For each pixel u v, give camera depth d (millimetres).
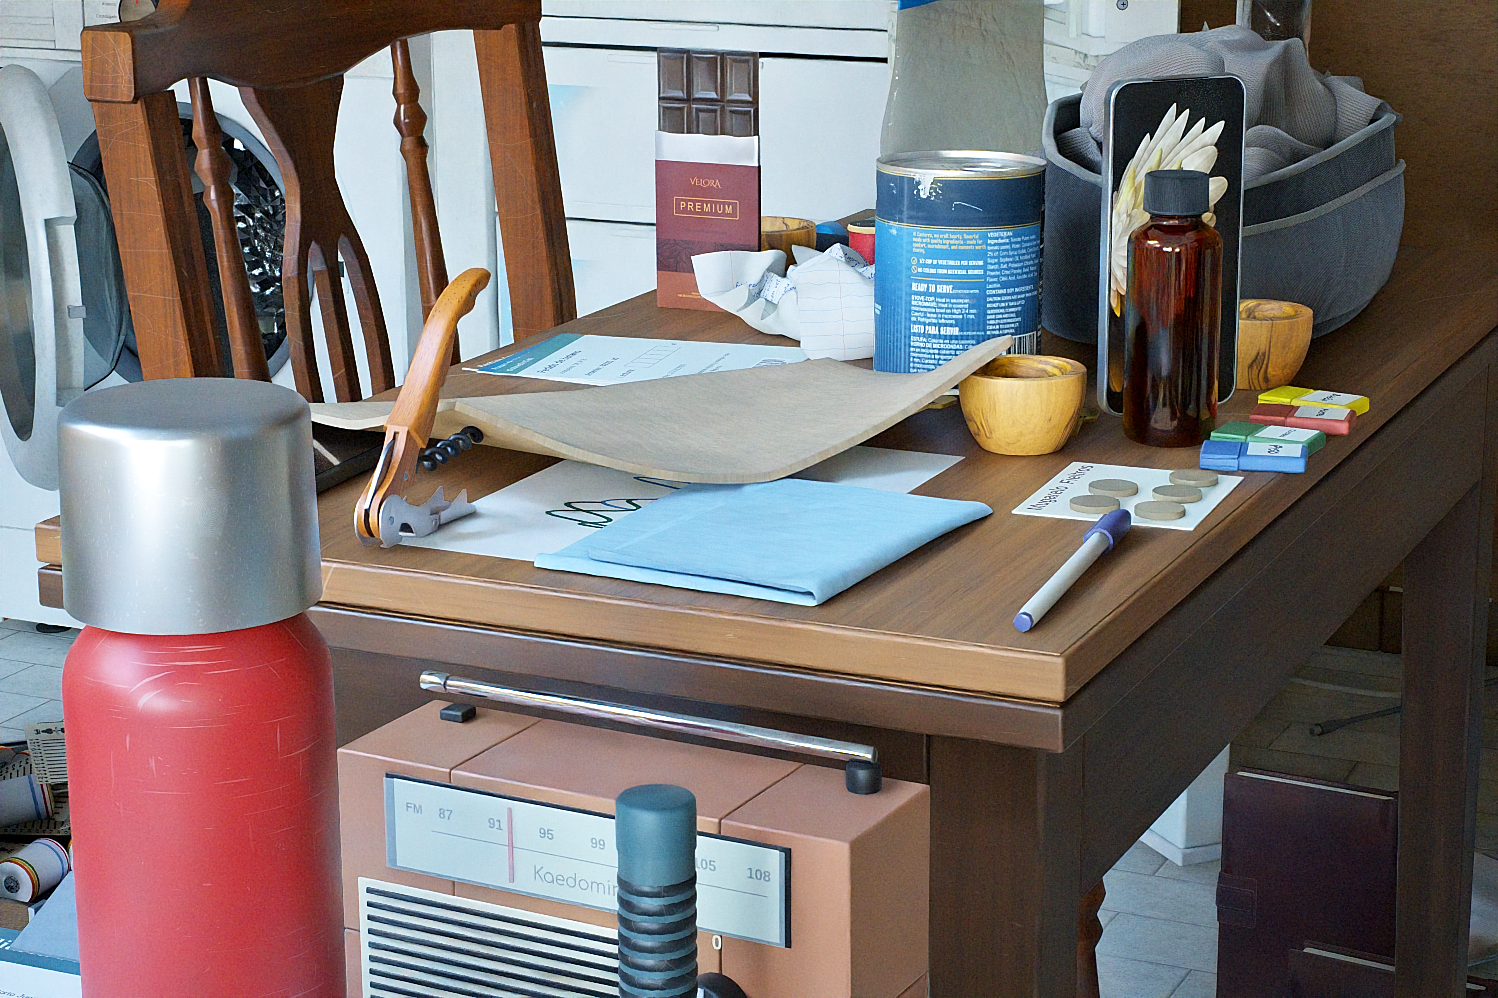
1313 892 2533
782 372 1569
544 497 1347
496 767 1042
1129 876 2918
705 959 1008
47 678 3525
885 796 1013
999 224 1518
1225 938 2583
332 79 1908
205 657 876
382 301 3353
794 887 985
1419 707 1955
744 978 1002
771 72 3128
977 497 1346
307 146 1880
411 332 3363
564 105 3238
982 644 1137
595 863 1019
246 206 3915
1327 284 1632
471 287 1301
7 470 3632
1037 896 1183
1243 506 1332
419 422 1268
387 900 1064
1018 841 1180
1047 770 1172
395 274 3337
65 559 885
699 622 1183
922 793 1018
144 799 880
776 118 3138
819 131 3121
